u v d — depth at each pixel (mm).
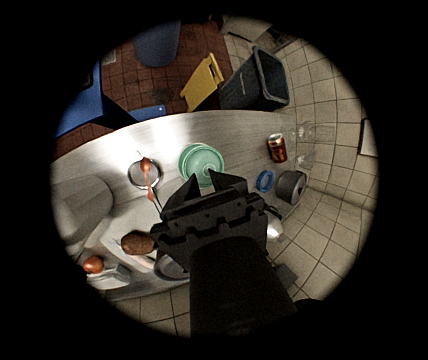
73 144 465
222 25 542
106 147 151
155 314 155
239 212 55
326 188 527
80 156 122
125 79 536
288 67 424
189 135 229
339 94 252
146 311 157
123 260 227
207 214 54
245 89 552
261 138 335
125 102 626
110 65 396
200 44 662
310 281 175
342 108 275
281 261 291
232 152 297
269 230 296
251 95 534
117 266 206
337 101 282
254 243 53
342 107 272
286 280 203
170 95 792
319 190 585
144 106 724
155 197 234
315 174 594
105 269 182
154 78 659
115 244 202
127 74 524
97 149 141
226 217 55
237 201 52
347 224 269
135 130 172
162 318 146
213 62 404
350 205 344
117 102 588
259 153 351
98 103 111
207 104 980
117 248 210
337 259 180
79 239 65
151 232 51
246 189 72
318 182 583
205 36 626
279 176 468
